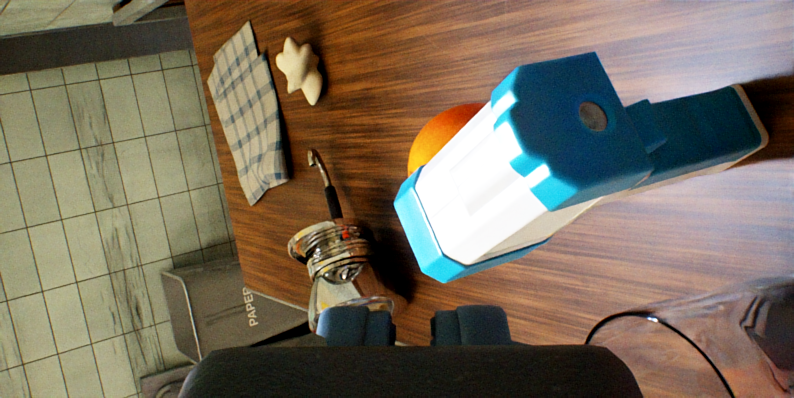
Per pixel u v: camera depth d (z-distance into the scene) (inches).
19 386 99.57
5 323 98.64
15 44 95.10
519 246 12.81
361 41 25.82
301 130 31.04
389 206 26.66
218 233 111.32
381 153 26.33
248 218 38.06
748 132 14.35
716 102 14.31
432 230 12.55
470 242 11.94
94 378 103.85
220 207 111.36
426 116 23.67
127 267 105.51
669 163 13.18
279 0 30.13
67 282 101.98
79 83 102.08
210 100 38.84
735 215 15.55
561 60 10.69
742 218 15.44
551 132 10.14
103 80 103.48
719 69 15.14
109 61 103.50
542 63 10.55
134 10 50.33
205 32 37.37
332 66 27.81
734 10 14.61
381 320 4.84
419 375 2.23
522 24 19.37
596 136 10.40
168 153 107.72
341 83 27.54
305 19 28.72
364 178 27.67
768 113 14.50
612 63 17.29
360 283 25.56
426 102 23.51
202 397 2.16
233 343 100.43
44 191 100.41
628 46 16.82
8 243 98.58
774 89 14.30
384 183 26.60
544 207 10.63
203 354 98.42
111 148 104.16
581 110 10.82
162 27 103.33
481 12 20.54
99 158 103.48
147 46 102.48
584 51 17.89
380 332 4.70
